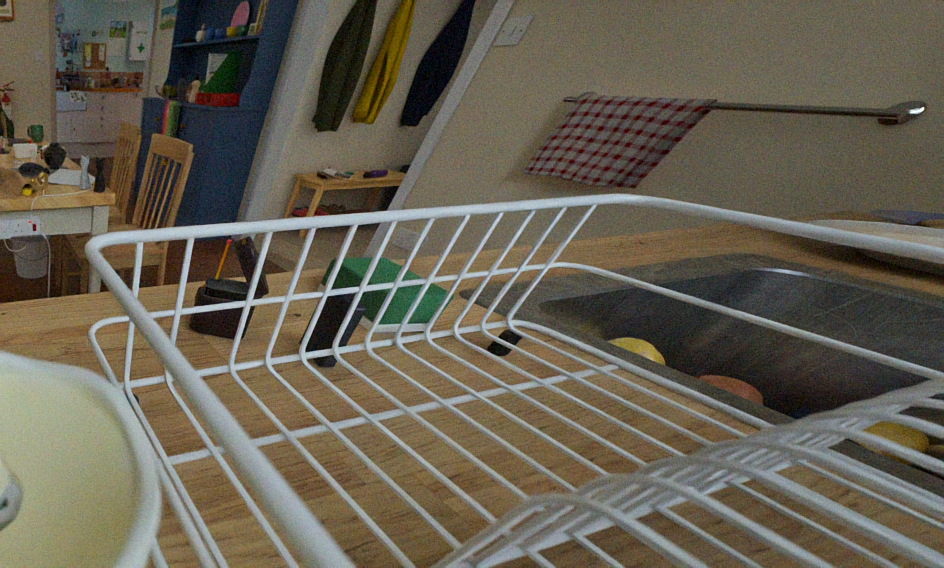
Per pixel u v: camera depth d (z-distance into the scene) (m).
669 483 0.107
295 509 0.069
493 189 1.549
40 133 2.339
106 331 0.345
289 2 2.251
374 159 3.267
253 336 0.340
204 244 3.057
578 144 1.262
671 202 0.248
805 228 0.209
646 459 0.234
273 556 0.185
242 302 0.235
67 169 1.709
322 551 0.063
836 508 0.099
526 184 1.455
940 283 0.445
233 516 0.201
